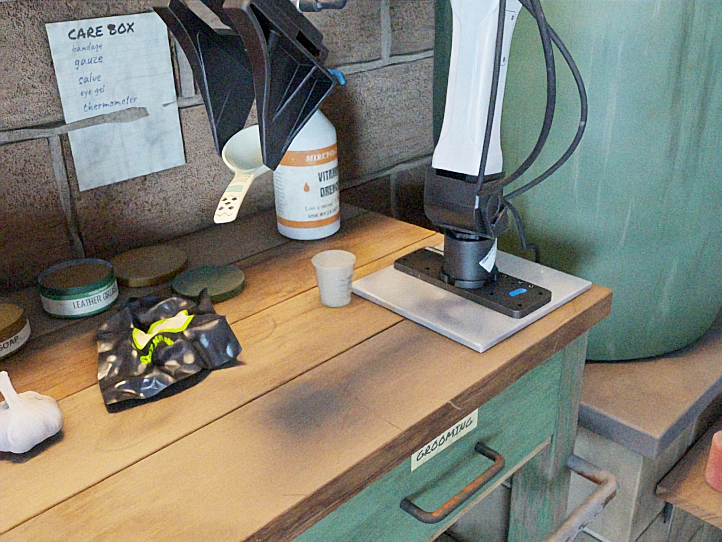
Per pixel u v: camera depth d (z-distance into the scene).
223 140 0.550
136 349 0.739
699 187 0.995
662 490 1.106
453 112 0.776
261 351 0.775
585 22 0.915
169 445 0.638
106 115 0.943
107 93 0.938
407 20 1.291
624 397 1.073
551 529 1.019
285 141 0.527
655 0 0.887
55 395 0.713
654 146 0.959
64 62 0.888
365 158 1.319
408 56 1.308
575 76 0.724
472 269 0.844
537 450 0.917
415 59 1.323
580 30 0.920
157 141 1.008
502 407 0.805
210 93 0.532
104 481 0.597
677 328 1.130
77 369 0.755
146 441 0.643
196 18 0.512
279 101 0.511
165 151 1.021
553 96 0.565
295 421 0.662
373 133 1.314
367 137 1.306
